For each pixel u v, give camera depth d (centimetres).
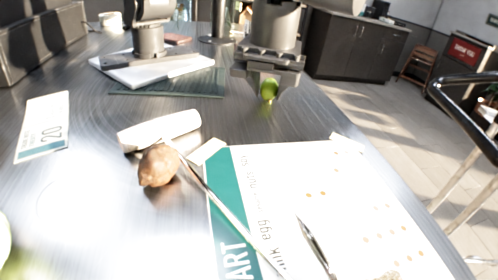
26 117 26.3
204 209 19.8
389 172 26.8
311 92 43.2
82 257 14.5
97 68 40.7
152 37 40.0
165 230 17.6
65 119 27.2
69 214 17.0
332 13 246.6
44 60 42.9
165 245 16.6
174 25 79.8
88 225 16.6
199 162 24.2
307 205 21.4
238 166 24.6
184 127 26.5
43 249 14.1
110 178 21.0
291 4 22.8
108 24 73.6
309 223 19.8
